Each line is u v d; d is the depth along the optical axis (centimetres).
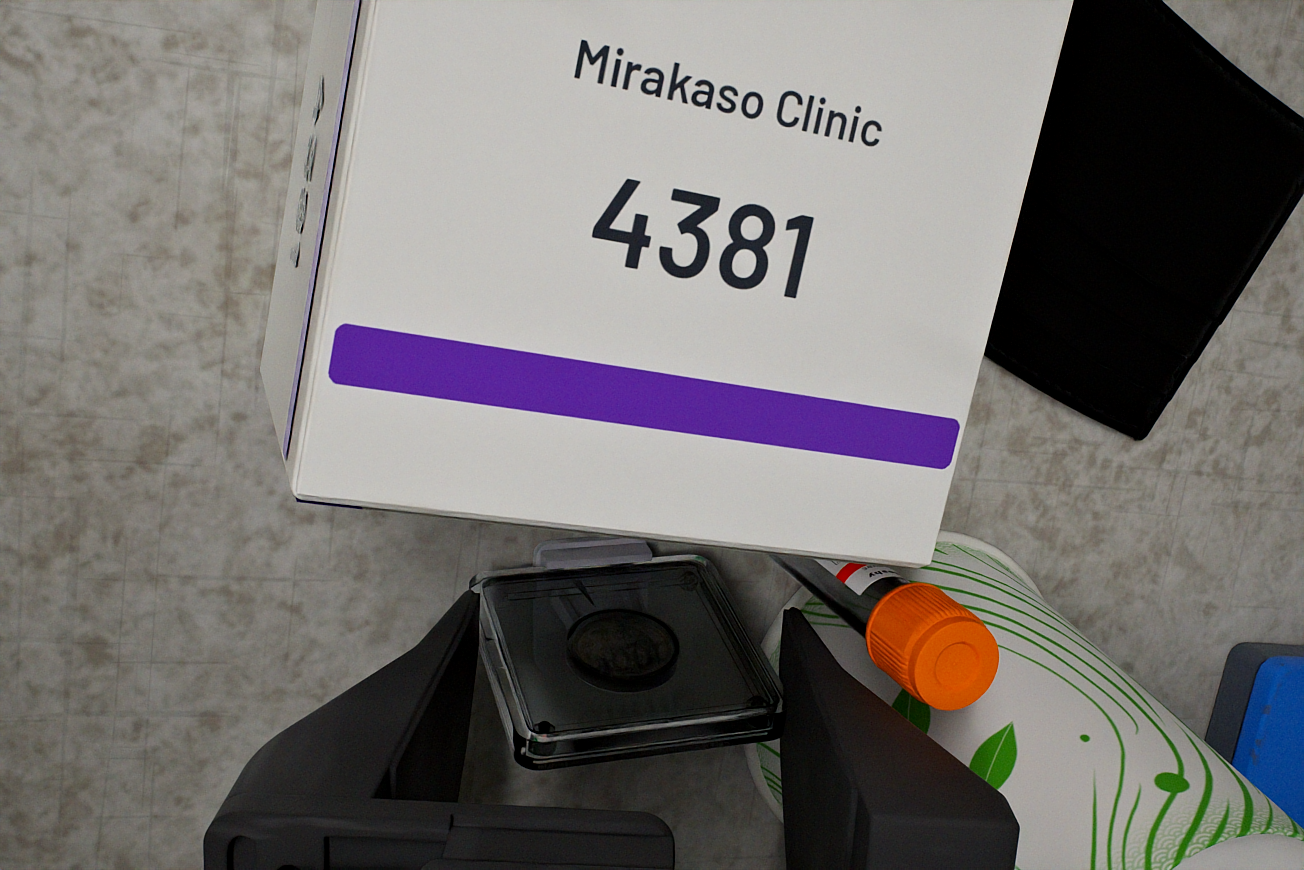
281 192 25.4
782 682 26.0
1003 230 21.3
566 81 18.6
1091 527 33.2
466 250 18.7
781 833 32.5
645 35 18.8
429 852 18.5
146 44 24.1
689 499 20.7
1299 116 31.7
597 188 19.1
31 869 27.0
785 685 25.5
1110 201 30.5
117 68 24.1
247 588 27.0
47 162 24.1
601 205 19.2
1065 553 33.1
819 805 22.0
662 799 31.2
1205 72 30.5
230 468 26.3
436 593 28.3
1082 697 25.4
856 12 19.7
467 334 19.0
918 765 20.5
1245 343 33.3
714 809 31.7
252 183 25.2
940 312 21.3
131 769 27.1
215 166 25.0
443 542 28.1
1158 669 34.9
